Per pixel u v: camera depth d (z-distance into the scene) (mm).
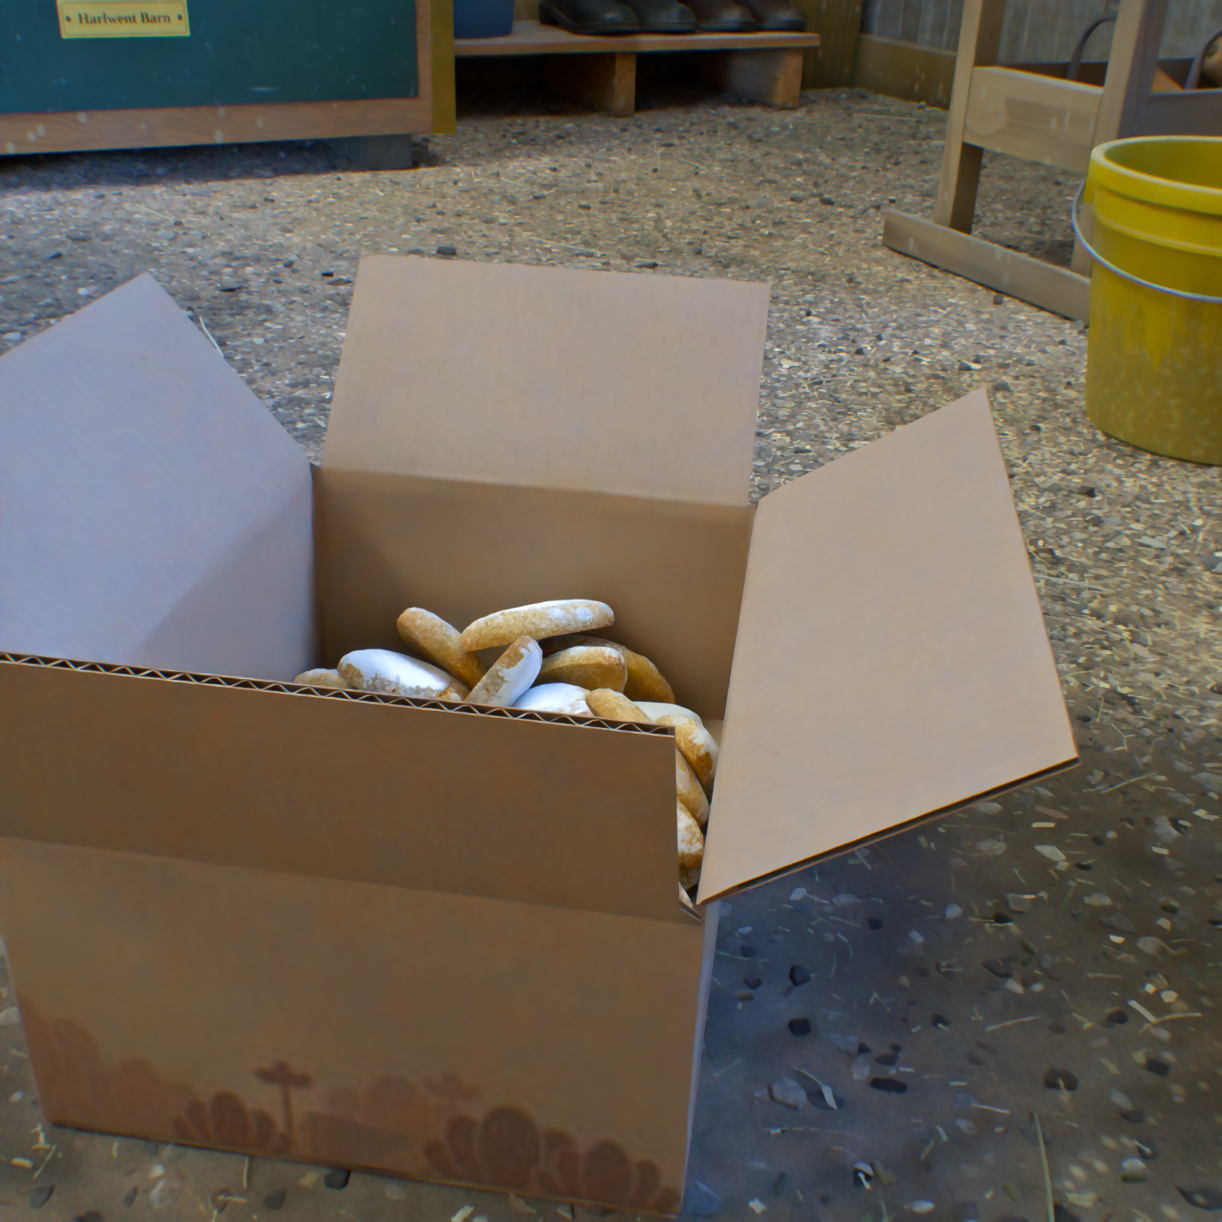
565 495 700
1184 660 841
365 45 1934
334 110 1955
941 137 2458
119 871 444
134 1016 474
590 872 394
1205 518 1029
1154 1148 517
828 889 641
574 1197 484
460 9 2354
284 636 698
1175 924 628
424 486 709
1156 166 1205
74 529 546
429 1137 480
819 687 487
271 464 680
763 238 1755
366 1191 489
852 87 2959
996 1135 520
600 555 711
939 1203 493
